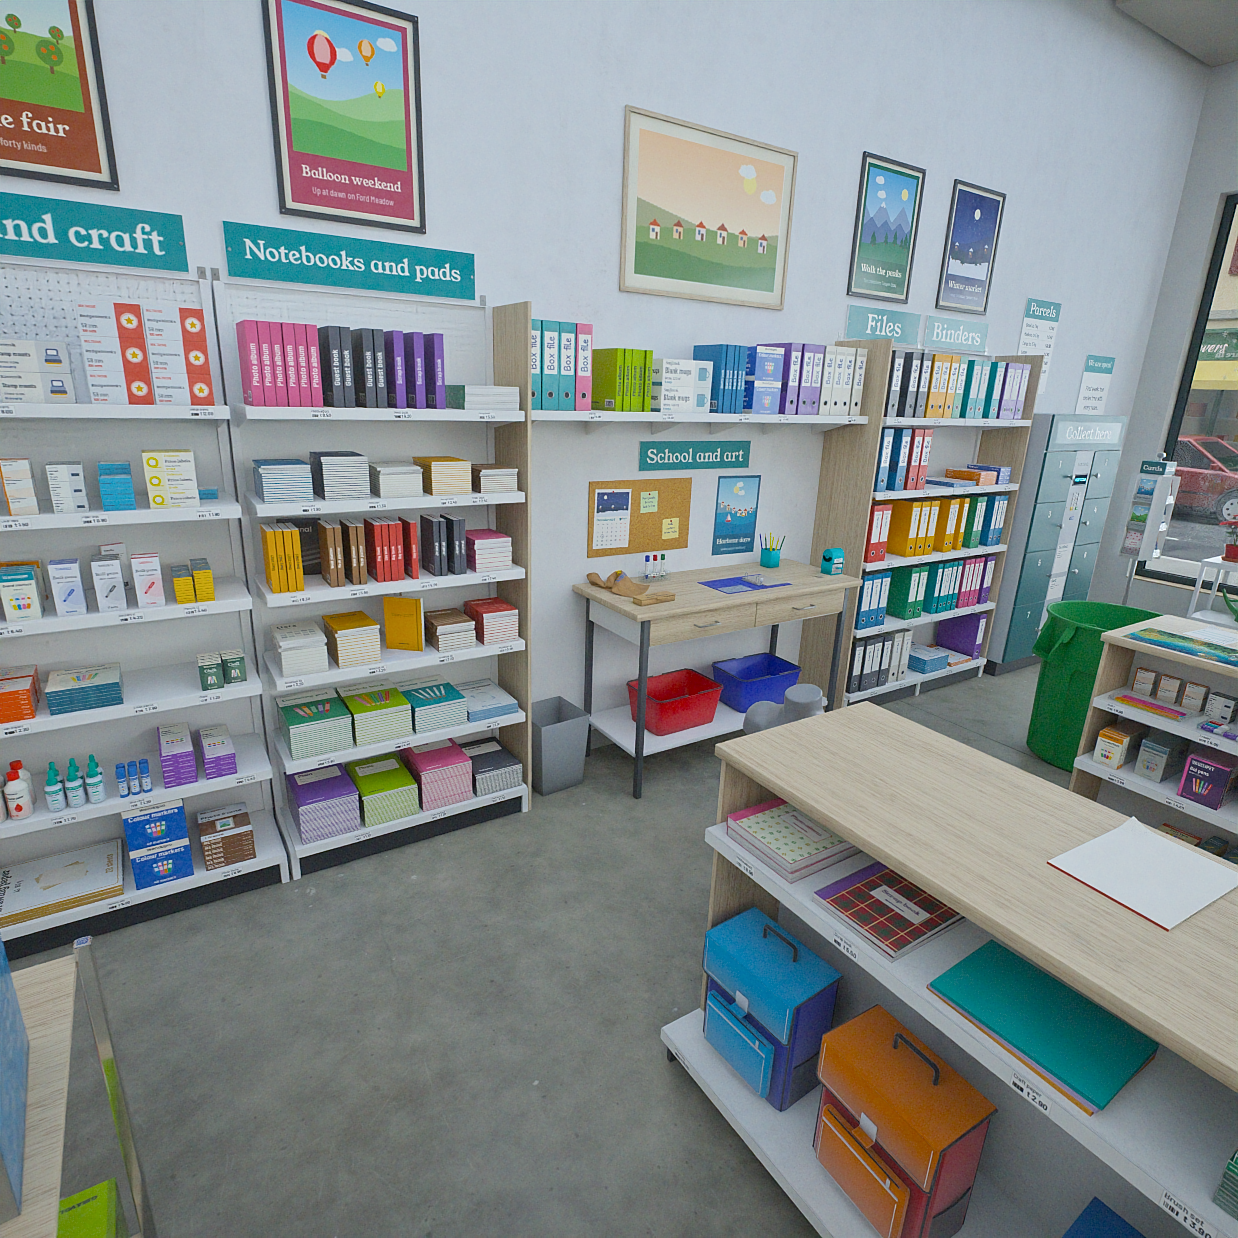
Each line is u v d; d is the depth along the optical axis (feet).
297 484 7.802
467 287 9.305
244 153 7.743
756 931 6.233
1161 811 9.837
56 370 6.487
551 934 8.234
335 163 8.184
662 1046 6.871
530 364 8.812
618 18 9.447
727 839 5.949
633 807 10.806
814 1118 5.812
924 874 4.450
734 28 10.349
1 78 6.610
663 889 9.047
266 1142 5.869
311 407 7.672
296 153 7.964
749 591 11.361
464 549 9.041
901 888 5.301
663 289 10.839
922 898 5.201
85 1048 6.624
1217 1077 3.248
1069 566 16.641
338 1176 5.638
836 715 6.639
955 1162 4.650
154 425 7.847
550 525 10.929
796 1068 5.756
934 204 13.399
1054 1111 3.805
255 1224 5.293
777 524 13.455
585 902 8.768
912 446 13.126
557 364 9.334
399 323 8.893
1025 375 14.336
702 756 12.397
